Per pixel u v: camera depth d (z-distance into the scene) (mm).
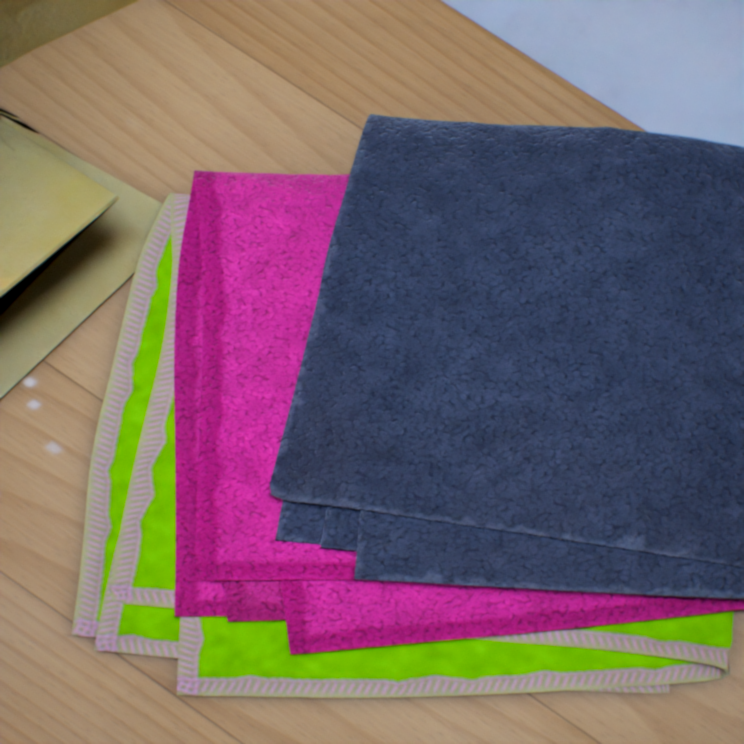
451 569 396
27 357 423
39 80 442
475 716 407
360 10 448
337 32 446
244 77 443
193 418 414
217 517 405
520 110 442
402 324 405
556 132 423
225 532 404
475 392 403
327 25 446
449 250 410
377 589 403
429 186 417
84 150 438
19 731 404
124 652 405
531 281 408
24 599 411
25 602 411
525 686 405
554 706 407
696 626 407
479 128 427
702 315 408
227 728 405
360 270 409
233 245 418
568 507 397
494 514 397
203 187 425
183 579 405
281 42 445
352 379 403
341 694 404
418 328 405
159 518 411
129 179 436
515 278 409
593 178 415
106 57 443
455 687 405
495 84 443
